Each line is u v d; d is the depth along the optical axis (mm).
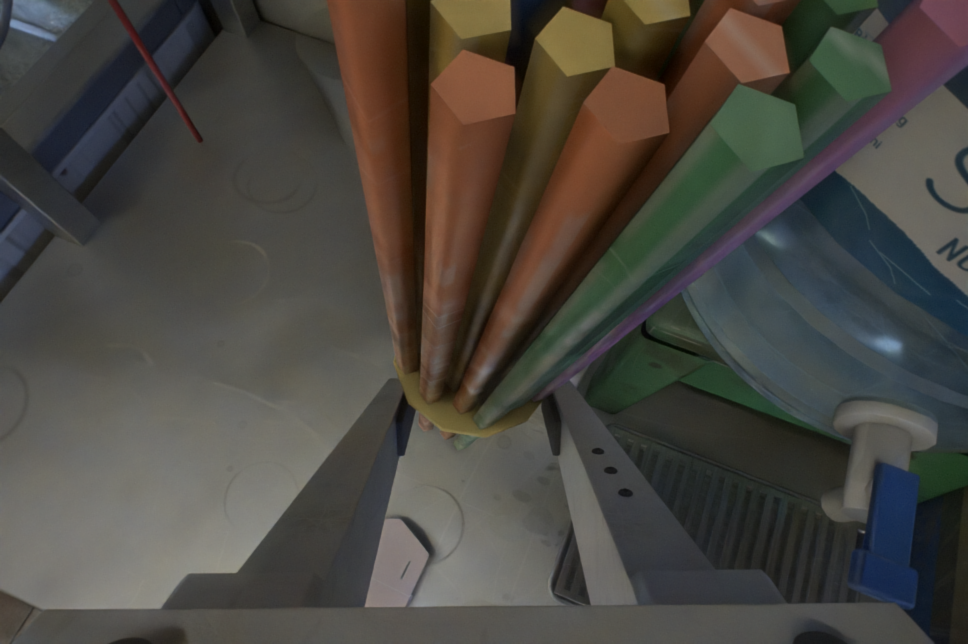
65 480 483
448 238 56
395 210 70
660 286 74
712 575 82
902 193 202
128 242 568
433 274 70
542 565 468
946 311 219
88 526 470
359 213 587
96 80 570
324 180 601
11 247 550
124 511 475
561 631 61
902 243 213
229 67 654
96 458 490
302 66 657
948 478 398
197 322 538
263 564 91
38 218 531
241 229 576
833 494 303
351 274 561
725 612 63
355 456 130
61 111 550
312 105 637
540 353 83
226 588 79
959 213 191
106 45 582
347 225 581
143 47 506
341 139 621
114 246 565
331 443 500
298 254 568
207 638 59
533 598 459
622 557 93
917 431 283
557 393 175
